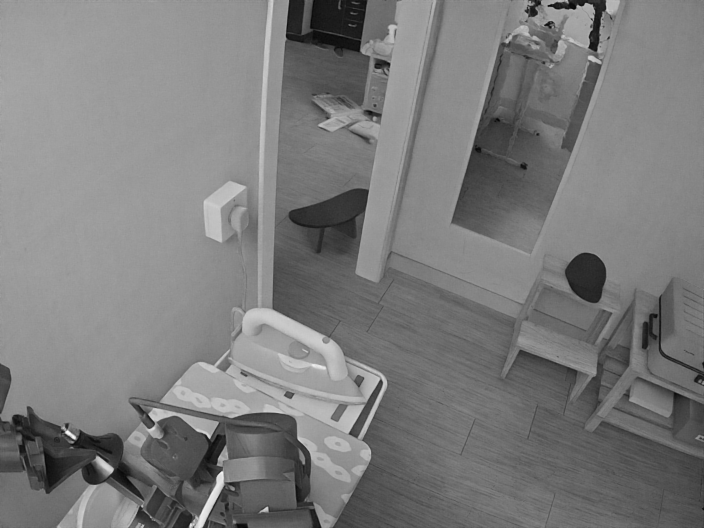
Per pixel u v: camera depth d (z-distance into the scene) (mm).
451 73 1911
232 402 941
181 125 764
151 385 971
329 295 2424
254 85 906
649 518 1703
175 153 780
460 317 2426
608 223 1981
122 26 549
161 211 807
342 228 2746
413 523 1665
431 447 1902
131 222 745
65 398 722
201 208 916
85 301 705
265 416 455
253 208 1103
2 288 531
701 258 1849
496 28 1723
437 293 2526
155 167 748
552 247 2167
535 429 2007
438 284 2551
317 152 3364
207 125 828
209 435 882
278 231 2718
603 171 1865
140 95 647
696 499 1761
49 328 643
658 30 1431
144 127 685
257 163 1040
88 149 598
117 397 868
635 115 1673
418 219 2391
